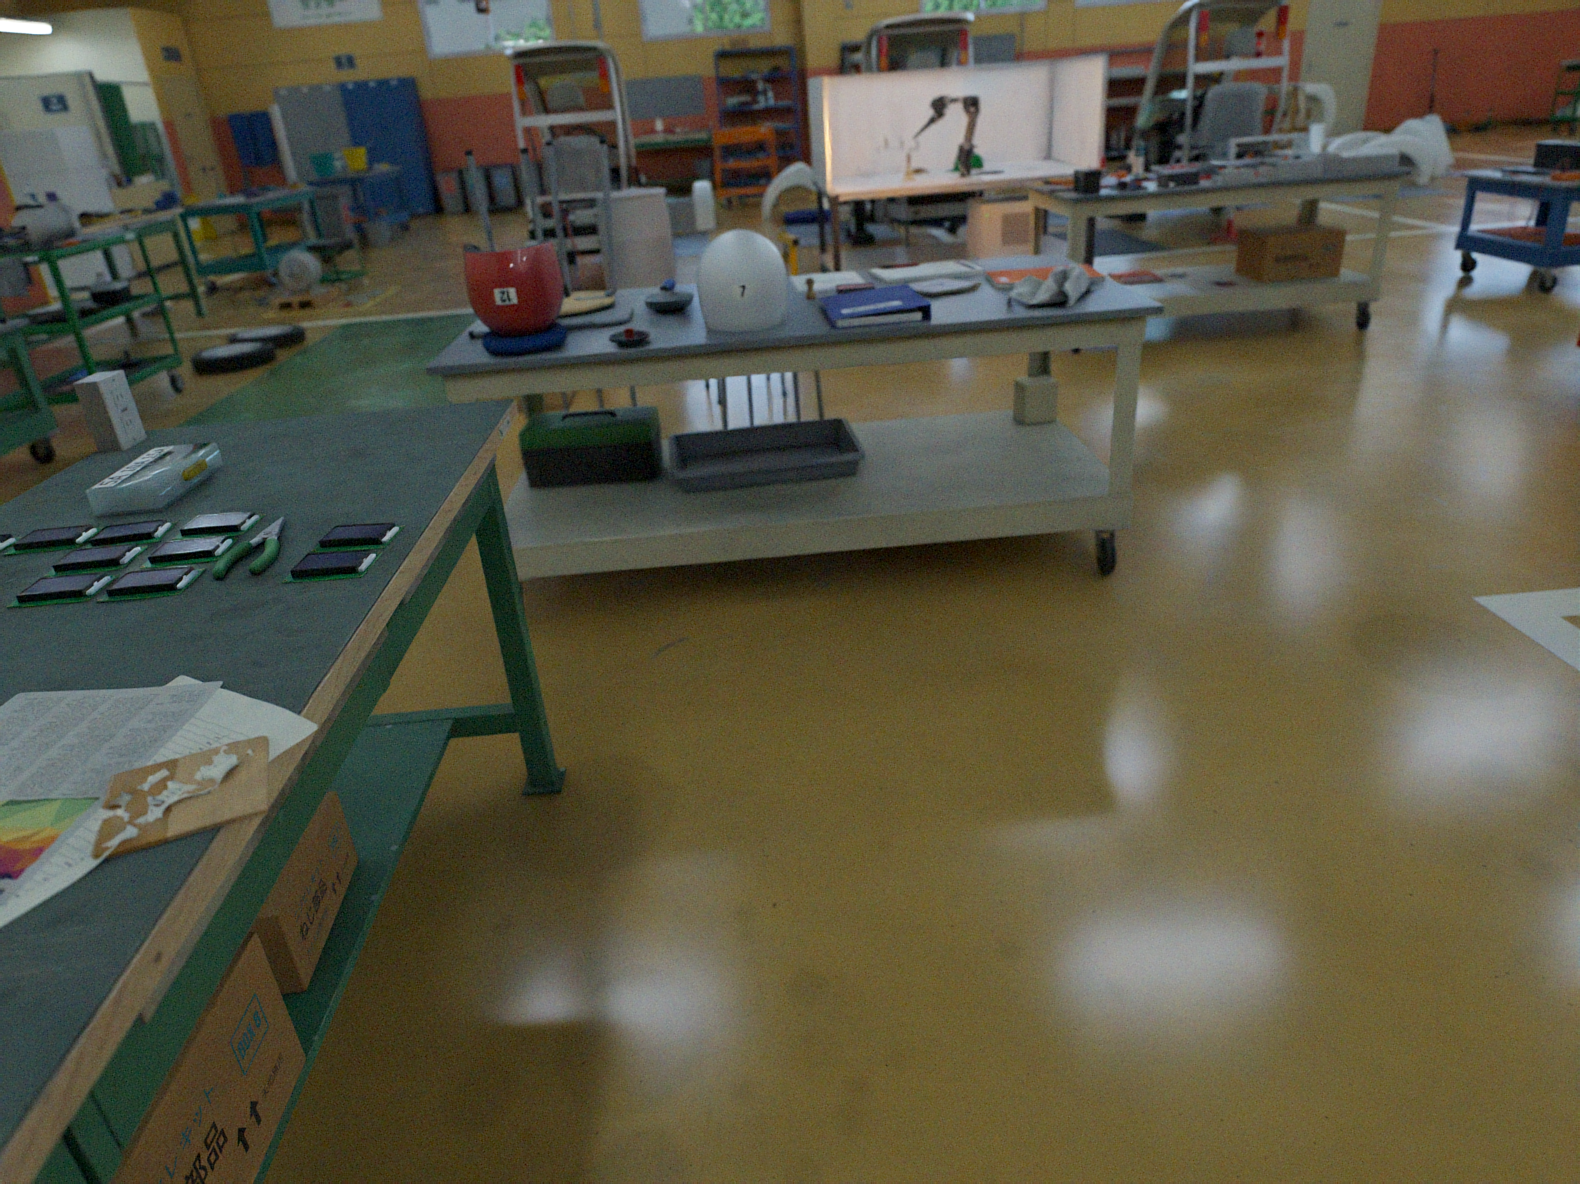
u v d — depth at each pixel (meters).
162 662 1.036
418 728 2.043
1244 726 2.175
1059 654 2.496
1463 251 6.027
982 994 1.592
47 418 4.580
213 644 1.065
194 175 14.050
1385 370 4.446
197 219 13.595
